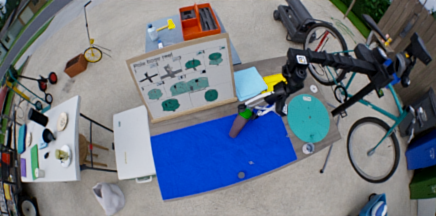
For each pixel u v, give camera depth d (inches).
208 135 28.96
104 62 74.39
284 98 21.65
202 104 30.33
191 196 24.55
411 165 40.86
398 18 44.60
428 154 26.30
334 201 46.05
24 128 25.92
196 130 29.33
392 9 46.25
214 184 25.42
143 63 23.19
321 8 99.79
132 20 89.46
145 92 26.00
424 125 32.26
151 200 48.19
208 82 28.10
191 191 24.89
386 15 54.76
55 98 65.62
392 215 34.79
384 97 65.72
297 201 47.74
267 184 51.02
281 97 22.16
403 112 21.44
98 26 91.54
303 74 17.78
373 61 18.74
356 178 48.84
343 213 43.09
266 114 30.57
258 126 29.61
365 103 36.17
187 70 25.90
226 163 26.90
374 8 73.31
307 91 32.77
